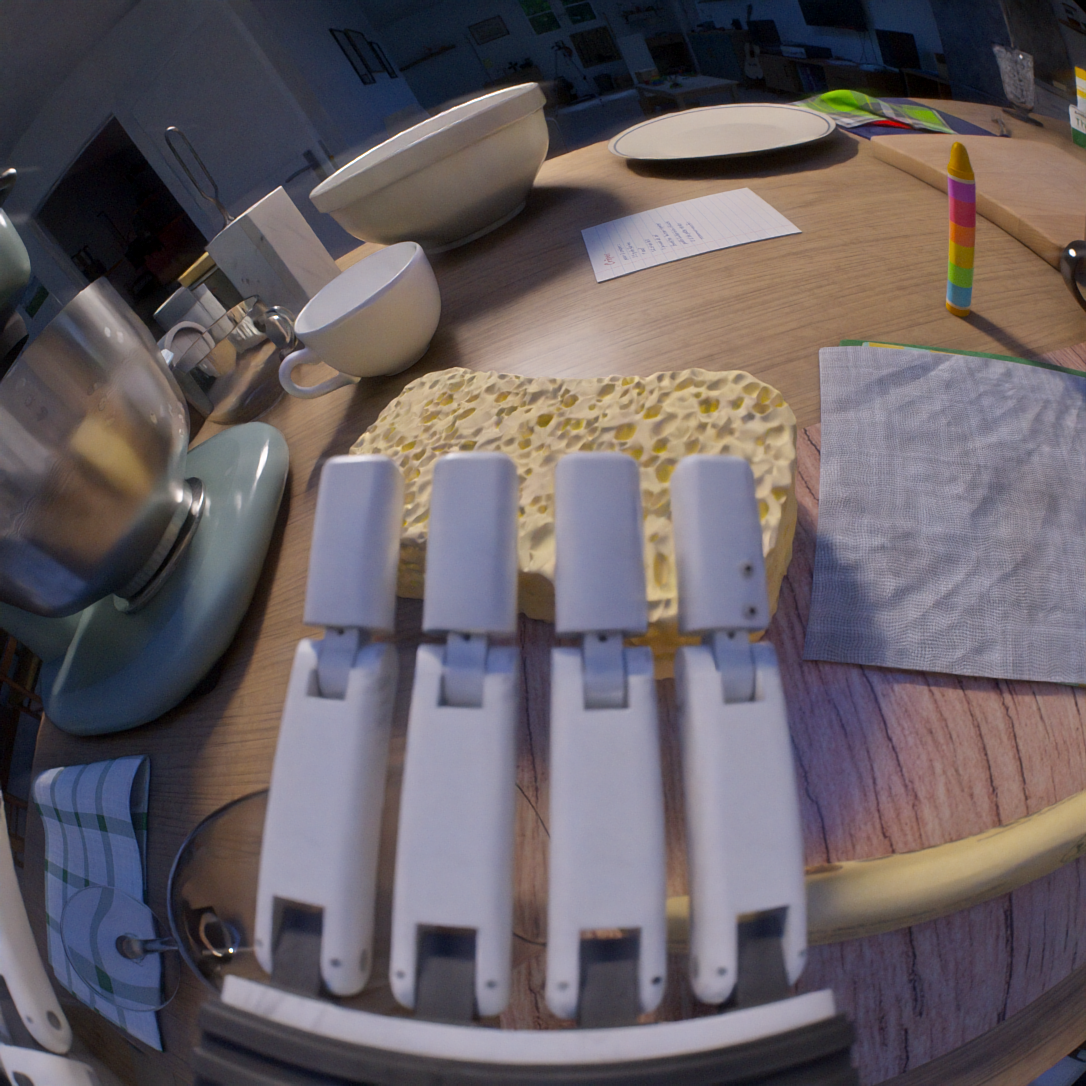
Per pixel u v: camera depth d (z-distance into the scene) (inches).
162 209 130.26
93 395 7.03
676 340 10.04
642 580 3.06
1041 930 2.24
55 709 10.56
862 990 3.17
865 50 80.99
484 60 214.30
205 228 71.40
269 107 48.63
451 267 17.18
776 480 5.27
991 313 7.09
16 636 11.19
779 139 14.86
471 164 14.10
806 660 5.76
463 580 3.05
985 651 4.54
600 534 3.10
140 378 8.31
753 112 17.22
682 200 14.06
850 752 4.91
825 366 8.08
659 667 6.07
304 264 18.42
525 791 6.26
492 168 14.54
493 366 12.01
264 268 17.15
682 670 3.03
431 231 16.59
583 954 2.01
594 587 3.01
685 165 16.06
